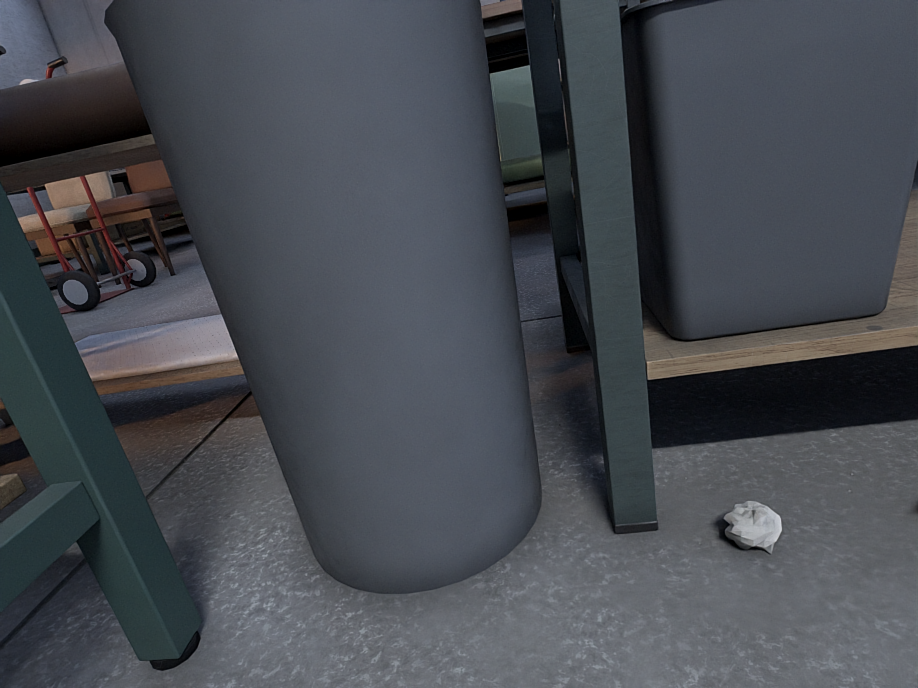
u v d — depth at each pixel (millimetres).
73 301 2621
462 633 513
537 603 529
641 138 502
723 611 483
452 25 440
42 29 6601
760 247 497
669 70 443
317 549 612
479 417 532
